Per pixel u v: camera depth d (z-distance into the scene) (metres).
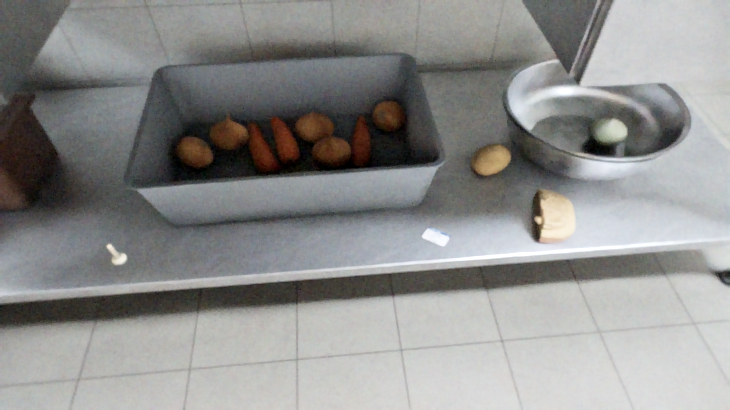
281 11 1.157
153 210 0.973
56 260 0.892
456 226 0.956
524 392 0.940
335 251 0.913
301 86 1.111
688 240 0.941
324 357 0.981
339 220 0.962
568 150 0.920
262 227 0.948
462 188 1.023
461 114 1.184
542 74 1.134
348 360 0.978
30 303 1.052
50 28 0.646
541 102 1.165
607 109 1.154
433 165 0.857
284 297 1.070
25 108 0.944
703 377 0.965
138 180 0.855
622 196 1.014
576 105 1.171
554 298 1.077
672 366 0.978
